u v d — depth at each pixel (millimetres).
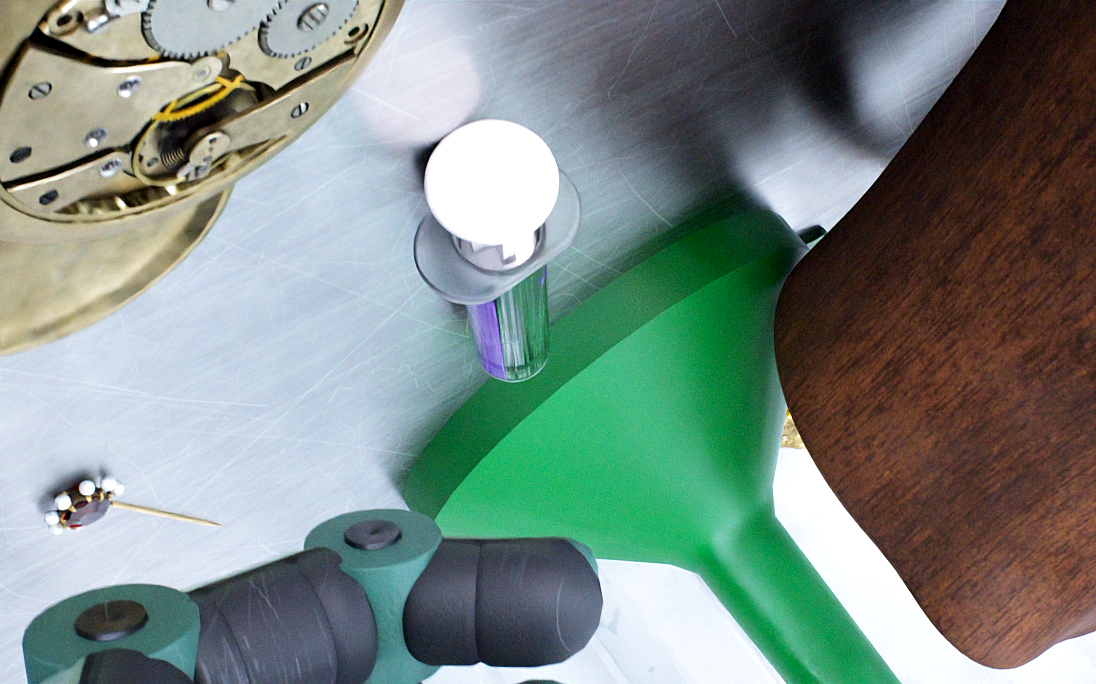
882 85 320
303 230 196
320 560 124
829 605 340
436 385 294
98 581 262
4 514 211
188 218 171
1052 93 254
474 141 199
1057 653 621
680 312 313
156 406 213
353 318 234
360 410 276
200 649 114
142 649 110
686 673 550
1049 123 254
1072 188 250
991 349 268
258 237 189
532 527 338
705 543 342
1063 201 251
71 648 111
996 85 270
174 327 195
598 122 231
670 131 256
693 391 322
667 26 217
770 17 241
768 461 347
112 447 216
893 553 294
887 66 310
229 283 195
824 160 342
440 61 181
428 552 126
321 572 123
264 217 186
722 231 325
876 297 290
